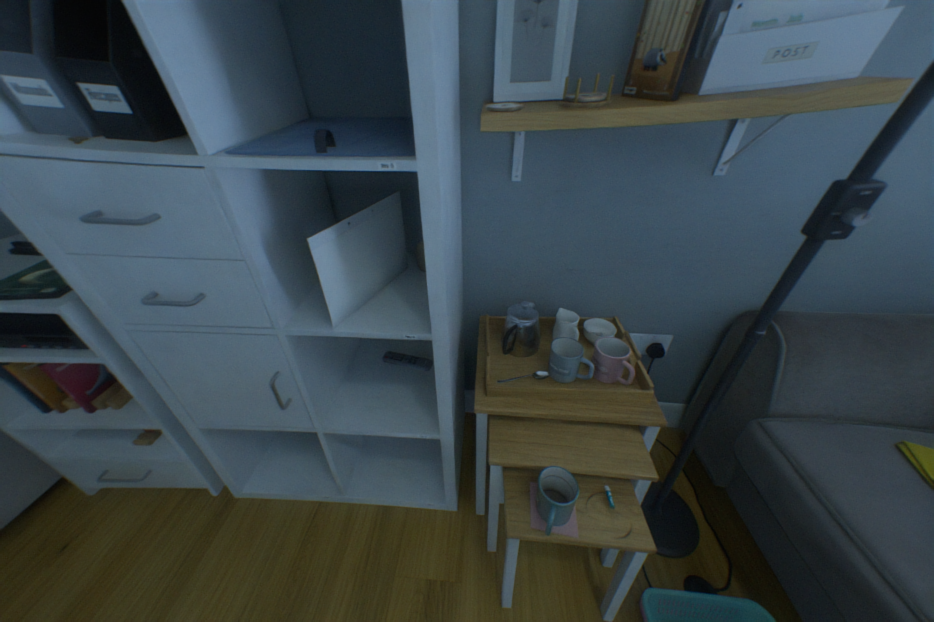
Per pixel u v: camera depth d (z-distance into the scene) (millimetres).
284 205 798
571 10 743
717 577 1061
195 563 1122
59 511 1278
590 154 909
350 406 1062
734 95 692
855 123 846
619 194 957
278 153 596
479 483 1077
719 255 1031
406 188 999
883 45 778
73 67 620
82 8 656
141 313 806
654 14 700
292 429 1015
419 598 1022
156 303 736
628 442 862
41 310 824
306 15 812
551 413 861
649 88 729
